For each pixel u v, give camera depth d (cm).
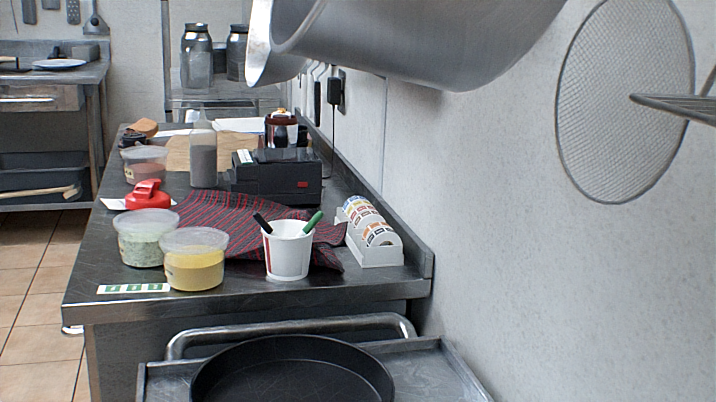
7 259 339.7
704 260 57.9
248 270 121.4
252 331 105.7
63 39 392.2
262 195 153.1
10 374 244.1
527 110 86.7
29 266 333.0
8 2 378.6
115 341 110.9
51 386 238.5
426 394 96.0
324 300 117.1
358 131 168.1
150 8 399.3
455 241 111.5
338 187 171.0
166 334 112.9
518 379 92.0
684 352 60.6
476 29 30.4
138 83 410.8
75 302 106.8
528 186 87.3
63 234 374.9
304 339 99.6
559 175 80.0
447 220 114.5
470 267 106.1
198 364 98.4
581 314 76.7
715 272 56.7
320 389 92.9
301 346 99.7
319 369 97.6
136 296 109.8
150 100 415.7
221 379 93.9
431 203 121.4
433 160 119.6
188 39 275.6
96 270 118.5
